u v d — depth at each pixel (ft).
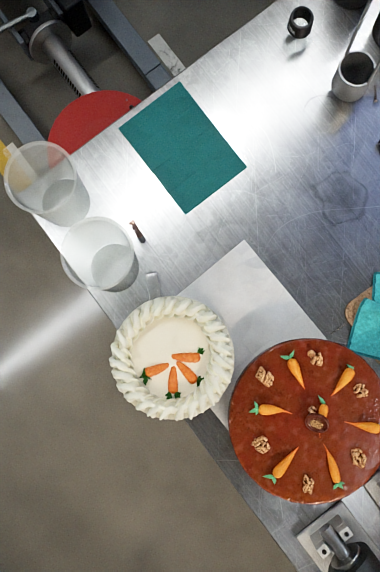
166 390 1.991
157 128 2.465
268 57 2.483
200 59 2.483
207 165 2.455
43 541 5.262
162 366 1.971
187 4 5.553
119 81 5.511
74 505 5.280
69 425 5.322
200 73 2.480
